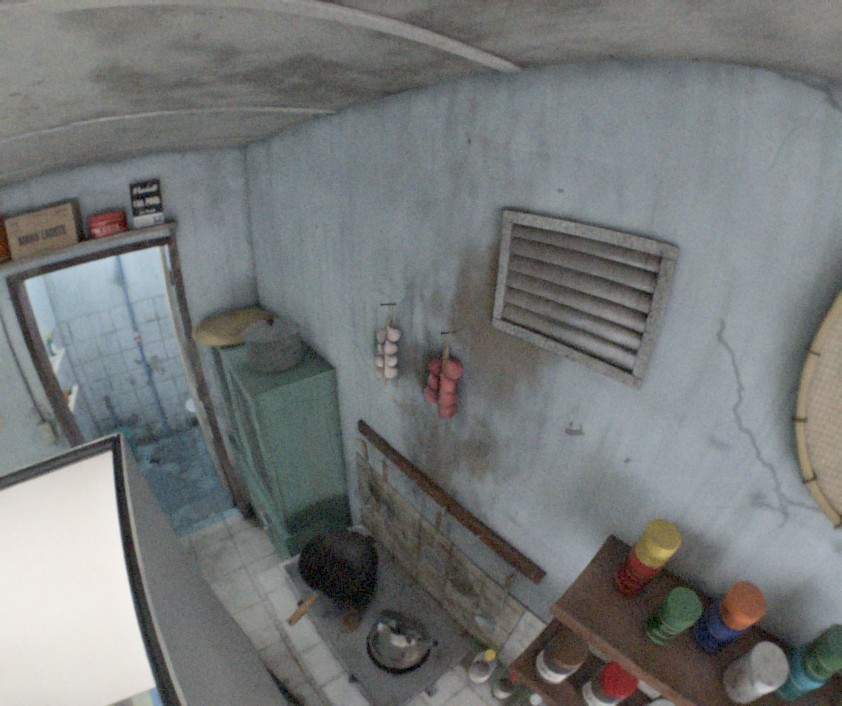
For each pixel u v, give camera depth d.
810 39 0.138
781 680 0.227
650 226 0.424
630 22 0.254
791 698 0.223
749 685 0.253
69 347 2.345
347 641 1.040
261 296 1.923
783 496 0.335
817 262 0.260
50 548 0.491
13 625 0.430
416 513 1.167
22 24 0.143
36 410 1.303
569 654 0.541
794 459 0.320
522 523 0.787
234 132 1.123
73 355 2.388
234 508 2.541
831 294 0.254
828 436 0.271
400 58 0.478
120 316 2.584
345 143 0.924
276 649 1.627
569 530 0.678
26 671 0.451
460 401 0.850
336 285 1.179
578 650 0.545
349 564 1.292
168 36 0.288
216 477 2.810
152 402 3.020
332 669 1.004
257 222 1.686
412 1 0.285
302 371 1.326
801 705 0.210
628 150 0.410
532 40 0.362
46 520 0.479
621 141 0.413
